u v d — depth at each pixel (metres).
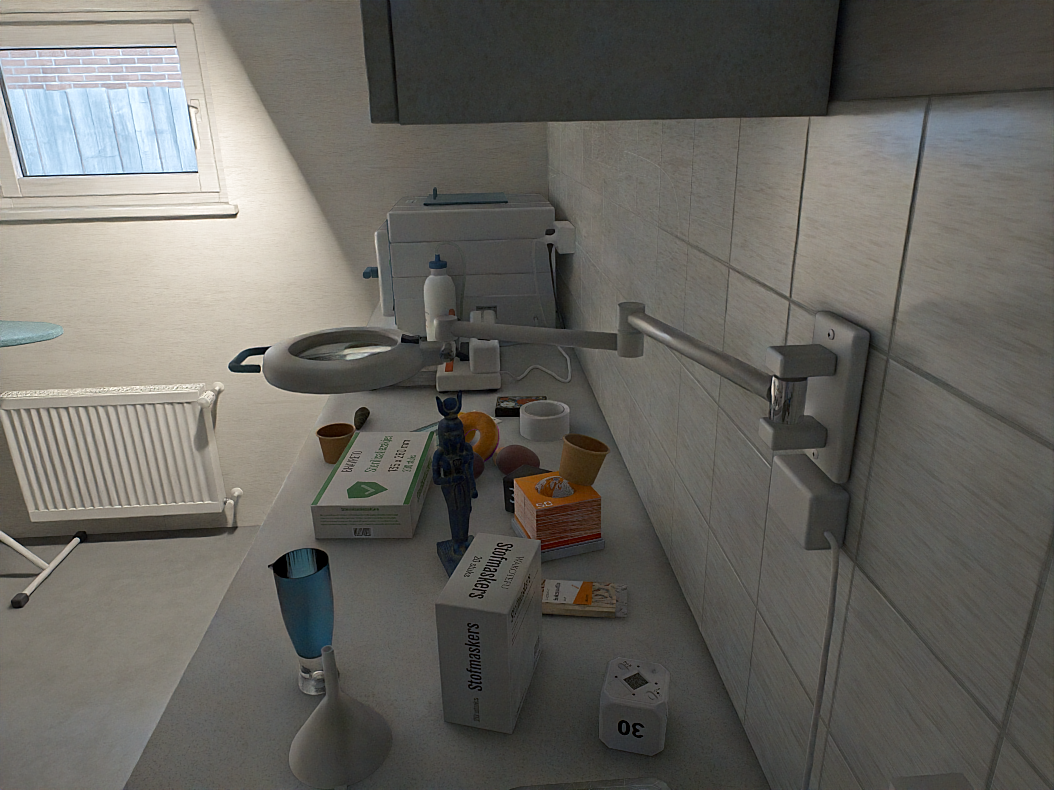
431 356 0.810
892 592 0.458
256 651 0.876
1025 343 0.337
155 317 2.598
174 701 0.802
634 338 0.726
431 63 0.485
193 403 2.616
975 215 0.367
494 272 2.053
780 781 0.655
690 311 0.873
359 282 2.604
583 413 1.566
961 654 0.393
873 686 0.486
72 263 2.514
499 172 2.506
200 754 0.733
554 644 0.876
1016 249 0.340
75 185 2.468
